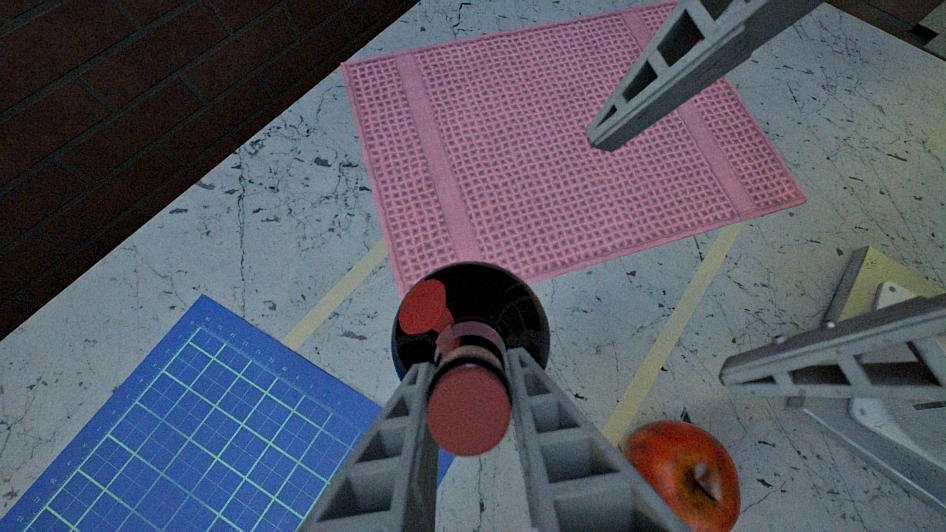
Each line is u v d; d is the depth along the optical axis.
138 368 0.289
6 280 0.564
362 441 0.071
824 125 0.409
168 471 0.268
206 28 0.573
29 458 0.269
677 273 0.342
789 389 0.074
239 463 0.272
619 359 0.314
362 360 0.303
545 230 0.347
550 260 0.337
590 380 0.307
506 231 0.344
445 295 0.135
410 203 0.348
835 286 0.346
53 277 0.613
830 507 0.285
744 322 0.330
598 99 0.401
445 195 0.353
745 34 0.075
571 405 0.073
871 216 0.373
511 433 0.290
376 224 0.343
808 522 0.281
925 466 0.283
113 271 0.316
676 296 0.335
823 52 0.447
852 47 0.452
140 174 0.623
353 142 0.371
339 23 0.745
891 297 0.323
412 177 0.358
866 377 0.067
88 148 0.546
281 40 0.674
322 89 0.390
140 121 0.578
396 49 0.414
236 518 0.261
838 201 0.377
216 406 0.283
